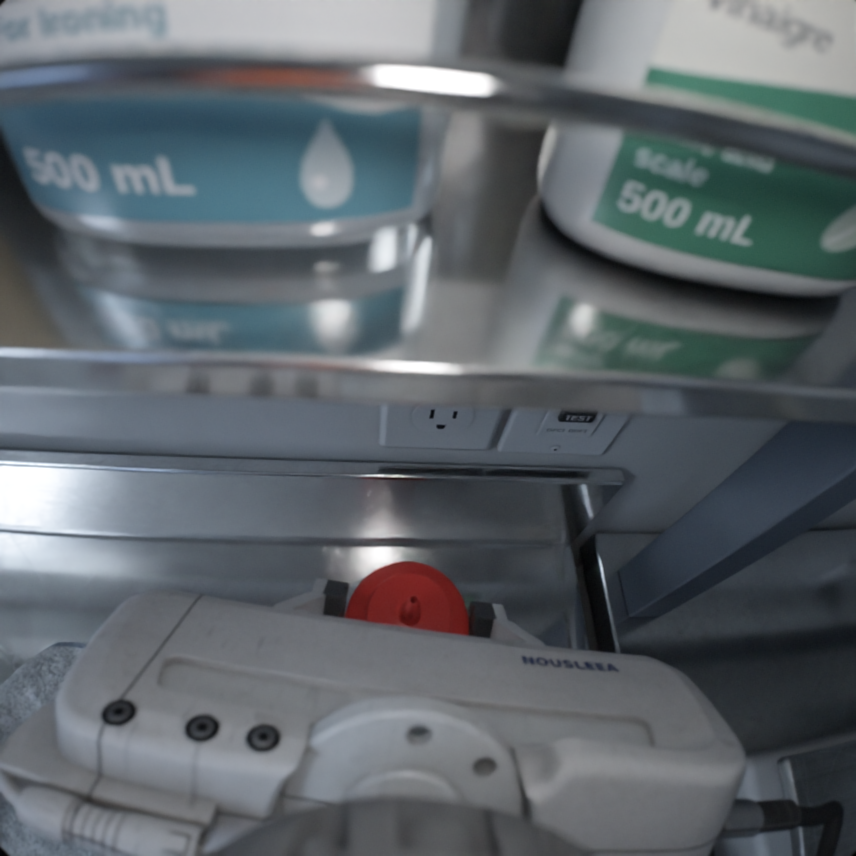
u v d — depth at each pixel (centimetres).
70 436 29.8
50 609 34.6
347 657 15.7
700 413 10.5
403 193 9.7
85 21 6.2
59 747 11.3
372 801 7.5
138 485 31.8
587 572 43.8
